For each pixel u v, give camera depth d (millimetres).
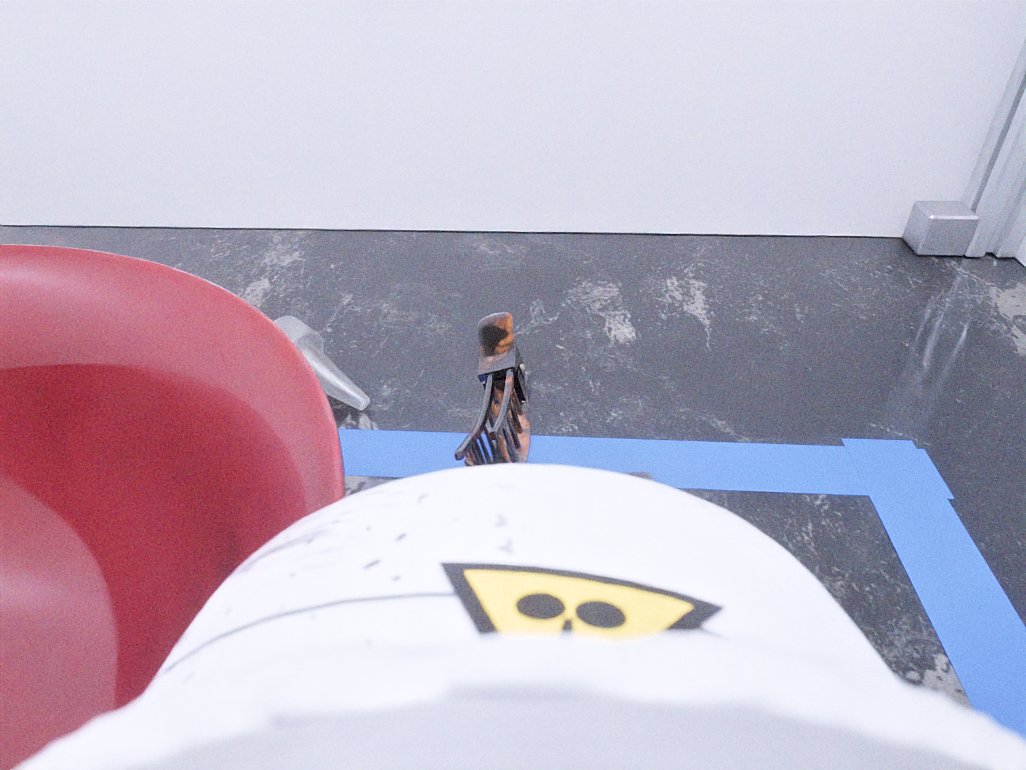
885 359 366
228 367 189
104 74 452
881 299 415
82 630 215
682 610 52
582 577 54
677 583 56
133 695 195
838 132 443
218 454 185
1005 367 359
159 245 490
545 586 53
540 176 472
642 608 51
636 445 315
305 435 156
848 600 249
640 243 480
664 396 344
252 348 186
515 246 479
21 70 454
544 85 438
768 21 409
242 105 458
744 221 481
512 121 452
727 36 415
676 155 458
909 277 436
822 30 410
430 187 482
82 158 486
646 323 398
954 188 459
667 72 429
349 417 335
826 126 441
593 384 353
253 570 70
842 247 470
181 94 456
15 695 204
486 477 74
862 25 407
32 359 224
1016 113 410
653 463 306
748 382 352
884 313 402
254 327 189
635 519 65
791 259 458
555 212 487
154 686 60
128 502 222
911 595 250
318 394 162
